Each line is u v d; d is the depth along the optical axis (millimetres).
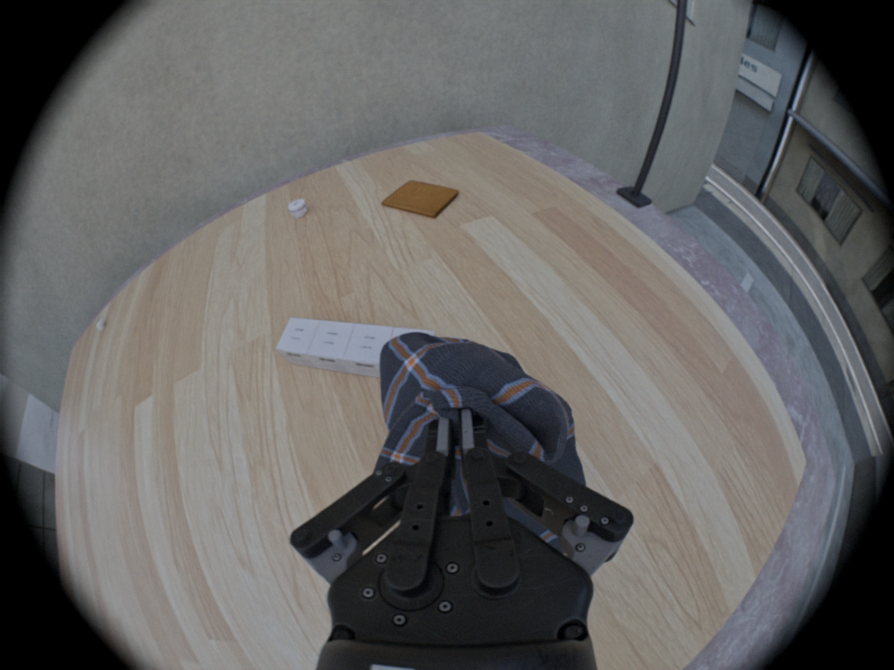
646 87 810
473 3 402
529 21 483
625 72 719
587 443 220
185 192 468
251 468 209
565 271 336
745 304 306
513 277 330
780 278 1640
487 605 53
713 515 156
